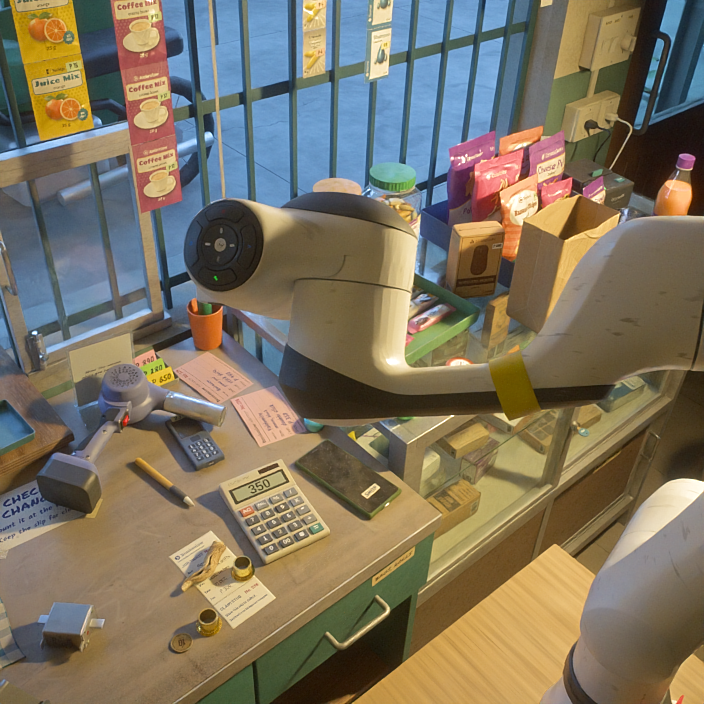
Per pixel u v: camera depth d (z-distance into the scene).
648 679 0.750
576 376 0.557
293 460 1.251
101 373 1.289
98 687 0.946
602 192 1.671
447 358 1.701
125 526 1.136
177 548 1.109
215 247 0.591
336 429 1.310
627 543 0.817
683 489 0.865
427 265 3.469
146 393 1.266
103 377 1.247
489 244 1.455
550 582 1.218
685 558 0.731
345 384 0.598
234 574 1.074
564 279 1.384
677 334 0.528
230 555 1.103
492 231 1.446
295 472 1.231
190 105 1.361
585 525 2.166
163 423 1.305
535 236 1.354
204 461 1.225
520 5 1.864
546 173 1.673
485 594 1.835
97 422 1.301
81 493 1.114
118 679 0.955
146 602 1.039
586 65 1.895
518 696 1.071
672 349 0.537
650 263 0.528
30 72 0.991
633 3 1.939
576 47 1.871
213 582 1.067
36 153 1.159
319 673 1.477
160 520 1.147
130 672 0.962
